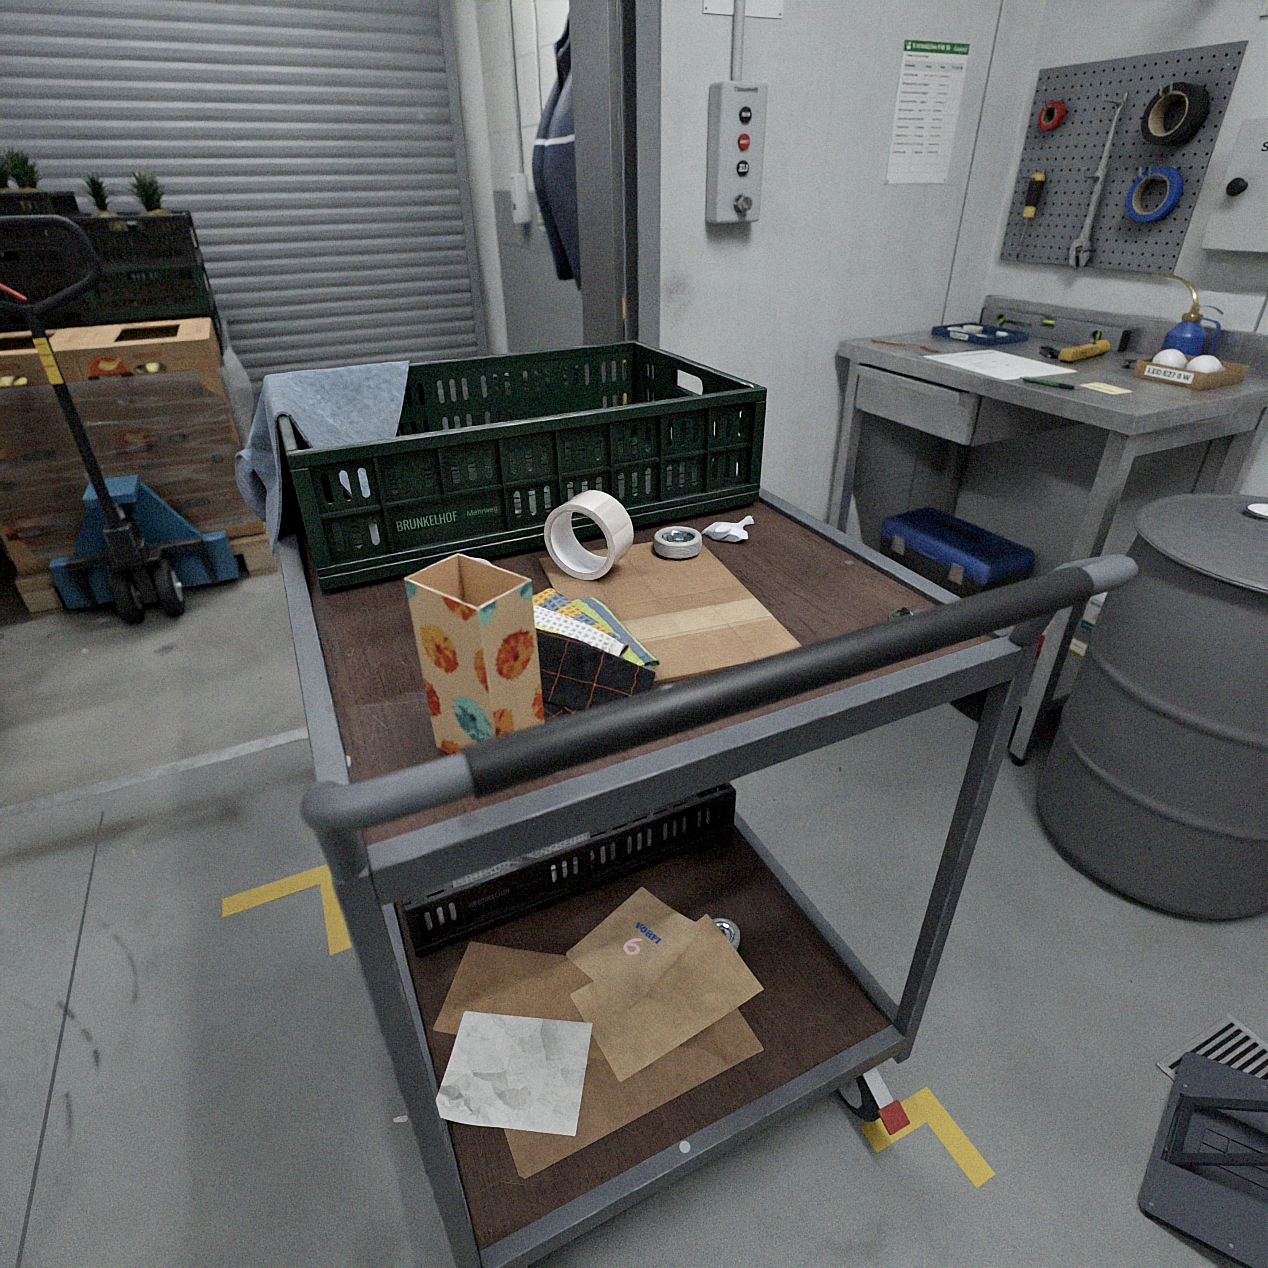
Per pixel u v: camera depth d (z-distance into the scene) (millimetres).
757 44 1641
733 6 1582
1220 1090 1183
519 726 587
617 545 847
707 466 1011
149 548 2524
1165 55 1667
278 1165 1142
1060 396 1519
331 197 3622
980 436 1801
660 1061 1061
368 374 1124
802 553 946
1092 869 1554
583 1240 1056
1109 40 1781
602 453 944
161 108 3224
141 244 2738
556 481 934
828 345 2083
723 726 650
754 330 1961
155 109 3217
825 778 1859
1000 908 1523
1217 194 1658
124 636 2495
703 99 1645
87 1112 1212
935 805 1774
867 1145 1154
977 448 2391
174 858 1667
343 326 3882
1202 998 1351
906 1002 1056
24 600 2571
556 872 1268
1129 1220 1067
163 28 3121
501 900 1240
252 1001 1373
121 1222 1082
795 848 1667
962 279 2180
